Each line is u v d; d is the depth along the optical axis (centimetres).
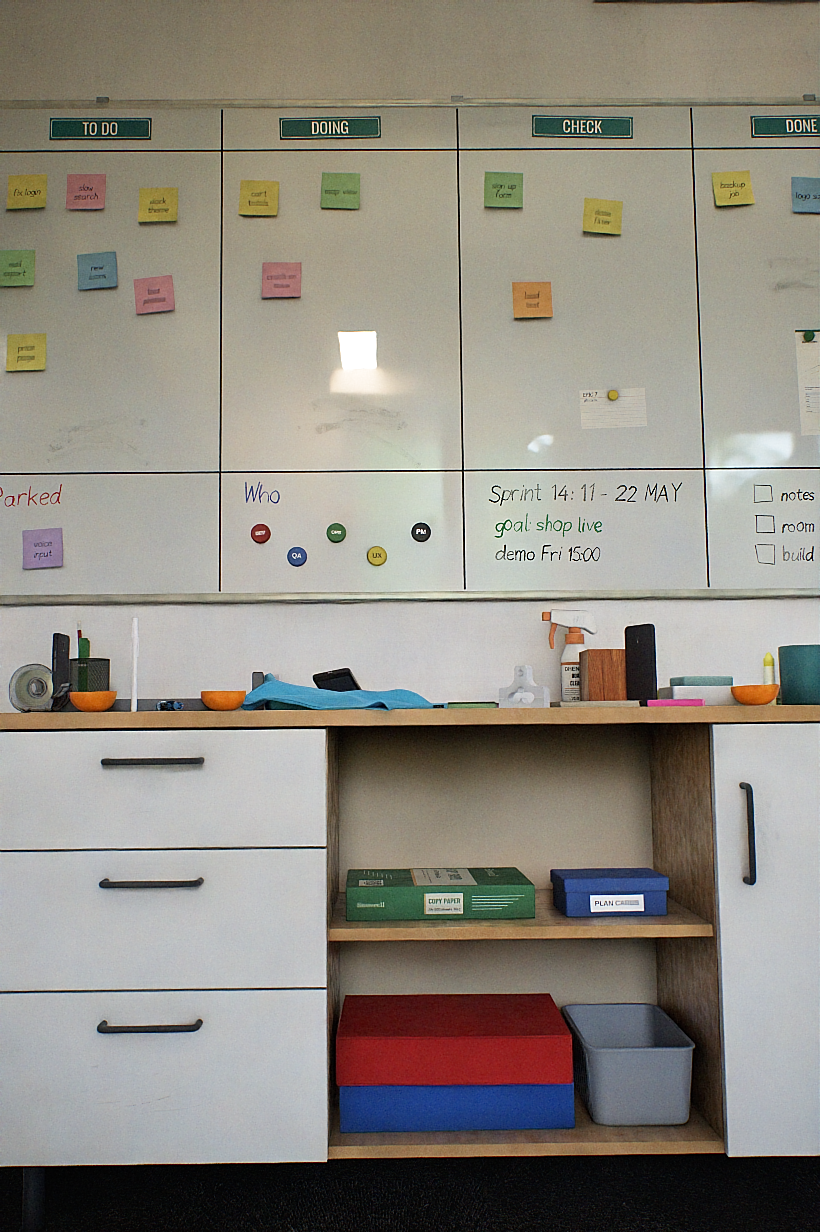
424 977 198.3
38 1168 162.6
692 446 208.5
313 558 205.8
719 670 206.0
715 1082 163.3
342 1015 177.4
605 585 205.9
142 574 205.2
